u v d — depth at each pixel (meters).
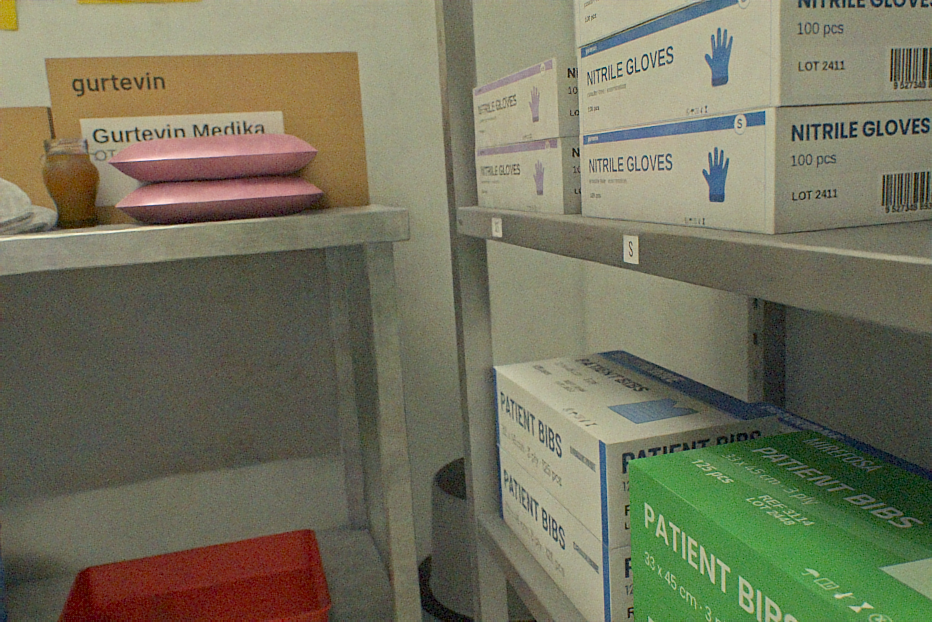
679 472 0.601
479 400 0.971
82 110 1.037
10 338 1.456
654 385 0.834
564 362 0.953
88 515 1.541
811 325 1.062
